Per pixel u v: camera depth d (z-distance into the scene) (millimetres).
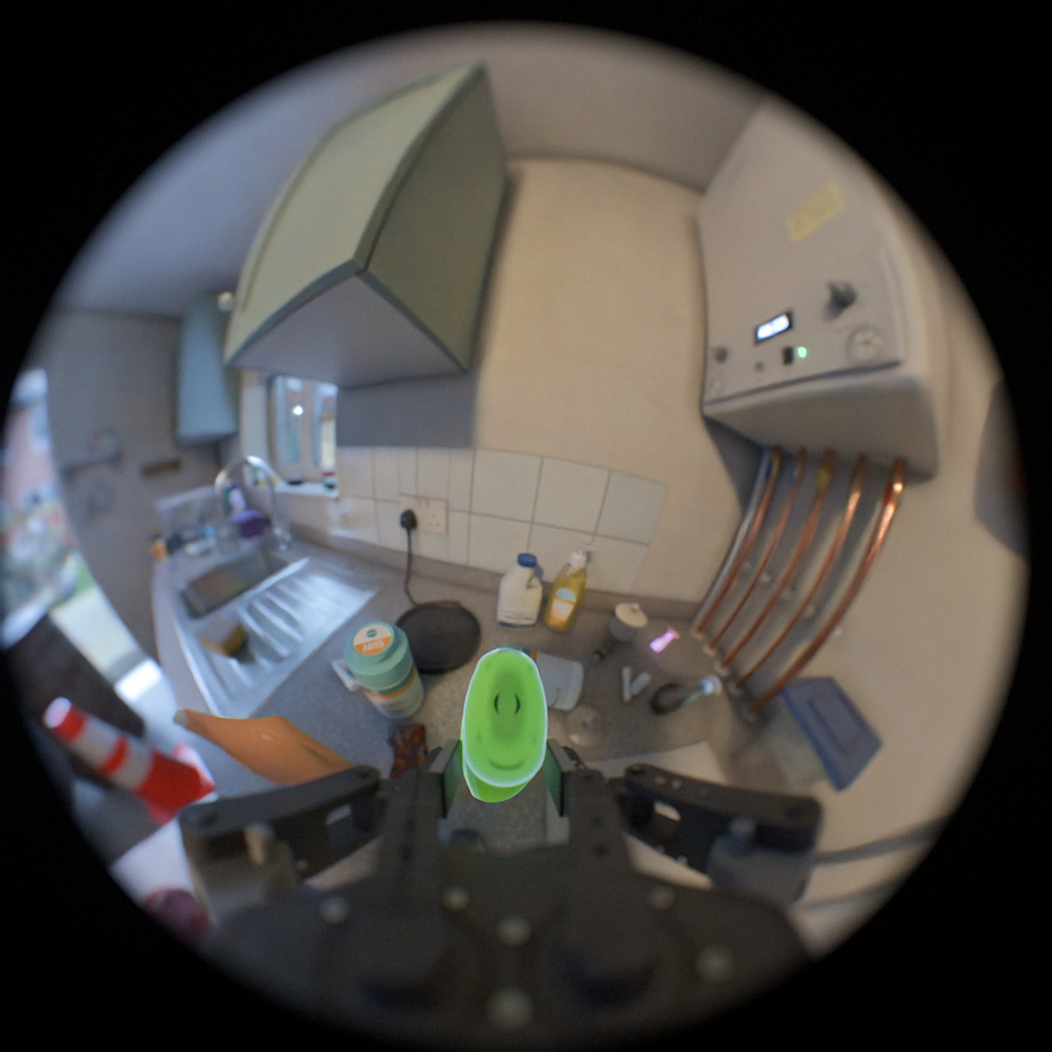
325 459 4982
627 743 203
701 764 137
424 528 509
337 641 300
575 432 379
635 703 267
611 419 355
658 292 206
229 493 511
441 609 431
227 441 536
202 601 250
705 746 162
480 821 112
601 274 216
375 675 163
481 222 132
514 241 197
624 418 349
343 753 141
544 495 436
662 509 404
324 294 81
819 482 126
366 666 168
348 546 576
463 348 298
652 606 484
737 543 352
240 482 618
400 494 488
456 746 68
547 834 98
